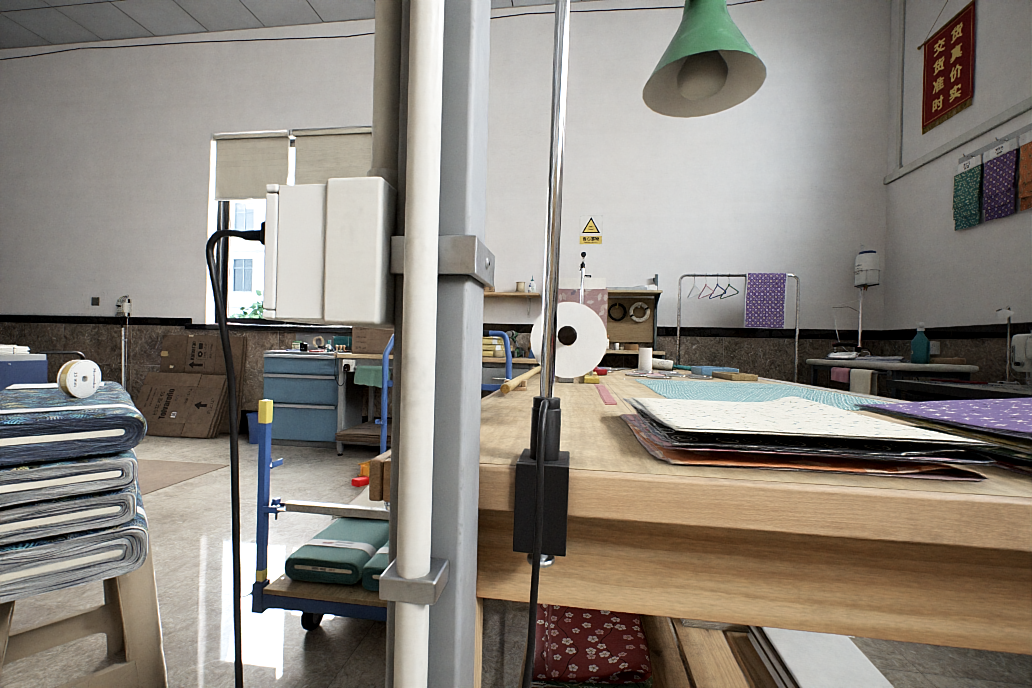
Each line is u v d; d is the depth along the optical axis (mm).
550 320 352
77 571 764
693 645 1064
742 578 365
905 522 304
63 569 754
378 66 306
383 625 1410
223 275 4503
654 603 374
